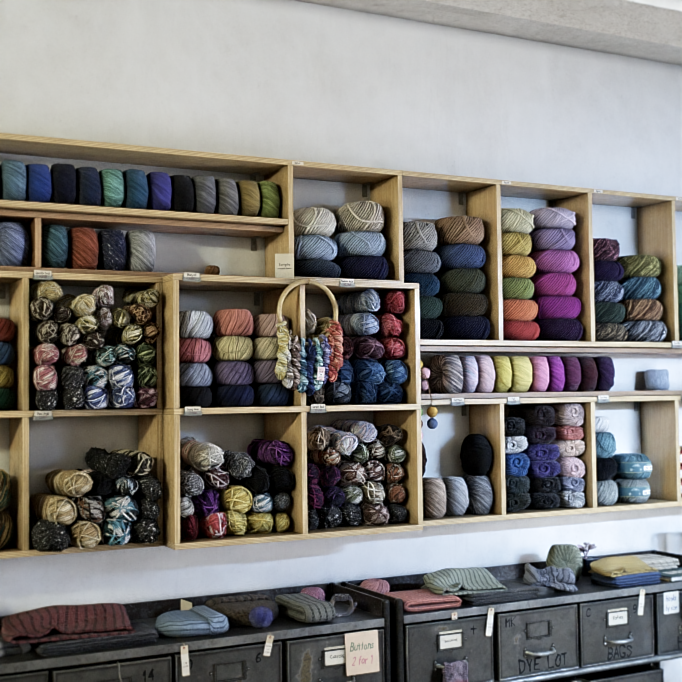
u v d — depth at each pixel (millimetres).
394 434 3673
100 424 3481
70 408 3203
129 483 3231
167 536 3324
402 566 3962
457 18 4074
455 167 4146
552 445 4075
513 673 3677
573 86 4427
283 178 3634
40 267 3260
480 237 3972
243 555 3683
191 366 3345
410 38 4080
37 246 3258
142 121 3590
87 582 3439
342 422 3750
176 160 3513
